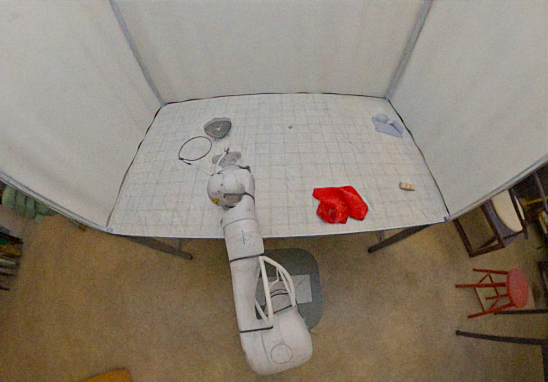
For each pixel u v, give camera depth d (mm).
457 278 1122
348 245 1310
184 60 775
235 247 296
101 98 537
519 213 748
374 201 654
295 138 812
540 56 189
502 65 314
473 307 983
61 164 388
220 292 1138
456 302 1027
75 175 445
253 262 291
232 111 917
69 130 416
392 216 623
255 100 966
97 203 548
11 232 1173
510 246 1202
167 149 787
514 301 619
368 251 1279
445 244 1277
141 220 606
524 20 192
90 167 519
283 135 821
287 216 625
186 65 801
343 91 998
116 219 604
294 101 961
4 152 203
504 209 979
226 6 581
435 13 494
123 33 560
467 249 1220
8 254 912
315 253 1284
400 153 781
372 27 664
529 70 233
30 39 196
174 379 808
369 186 687
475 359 766
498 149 394
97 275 1111
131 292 1082
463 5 364
